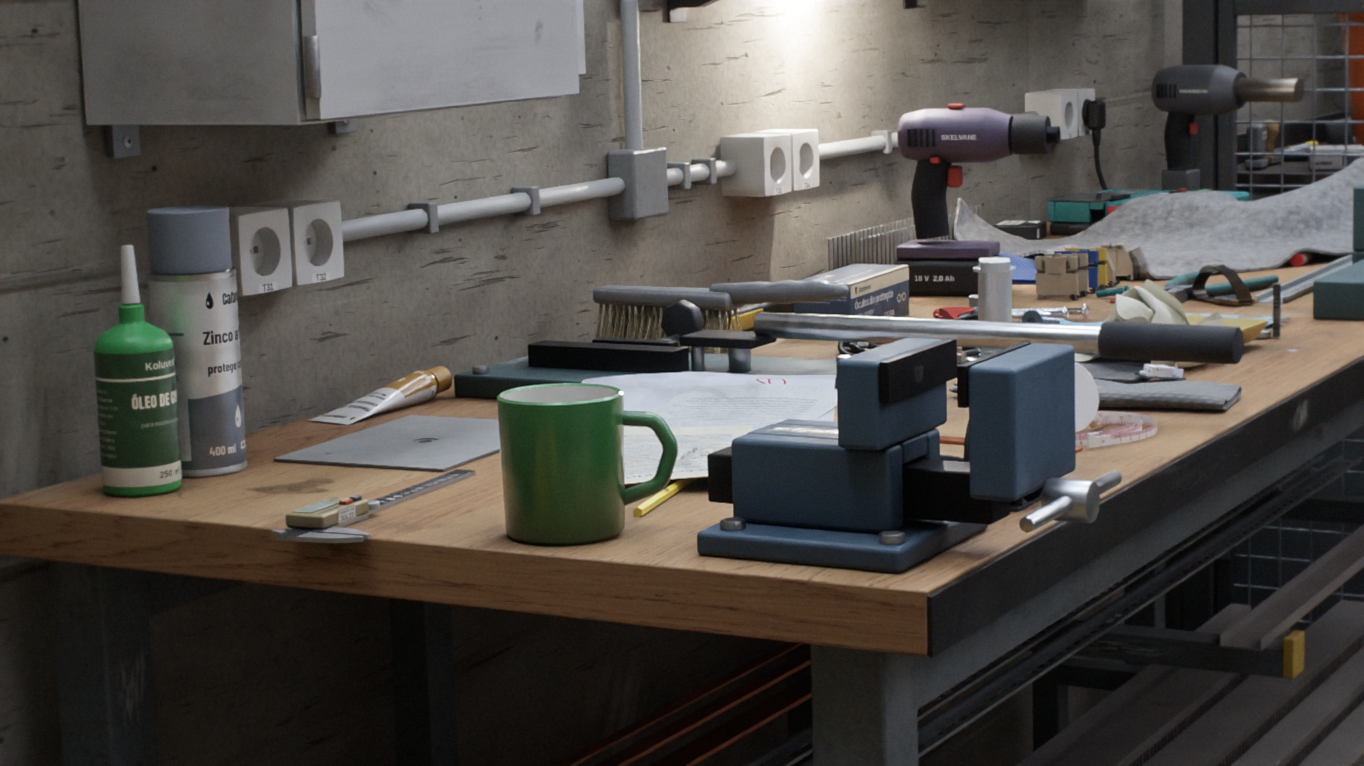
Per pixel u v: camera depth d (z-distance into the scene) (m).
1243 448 2.010
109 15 1.901
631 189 2.592
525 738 2.524
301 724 2.206
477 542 1.653
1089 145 3.823
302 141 2.167
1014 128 2.791
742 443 1.601
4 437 1.877
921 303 2.780
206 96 1.868
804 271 3.011
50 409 1.917
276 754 2.177
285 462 1.955
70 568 1.847
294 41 1.822
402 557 1.668
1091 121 3.637
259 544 1.725
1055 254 2.798
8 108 1.864
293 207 2.076
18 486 1.892
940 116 2.815
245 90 1.850
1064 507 1.517
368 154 2.250
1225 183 4.062
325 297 2.206
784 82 2.942
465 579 1.646
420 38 1.927
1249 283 2.784
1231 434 1.981
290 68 1.827
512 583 1.629
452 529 1.695
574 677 2.599
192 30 1.865
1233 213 3.295
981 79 3.449
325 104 1.829
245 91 1.850
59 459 1.928
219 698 2.107
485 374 2.233
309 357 2.190
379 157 2.264
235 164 2.092
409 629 2.216
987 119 2.796
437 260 2.350
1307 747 3.014
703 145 2.781
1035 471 1.529
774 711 2.436
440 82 1.953
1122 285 2.881
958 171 2.830
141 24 1.887
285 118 1.836
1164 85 3.688
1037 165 3.643
